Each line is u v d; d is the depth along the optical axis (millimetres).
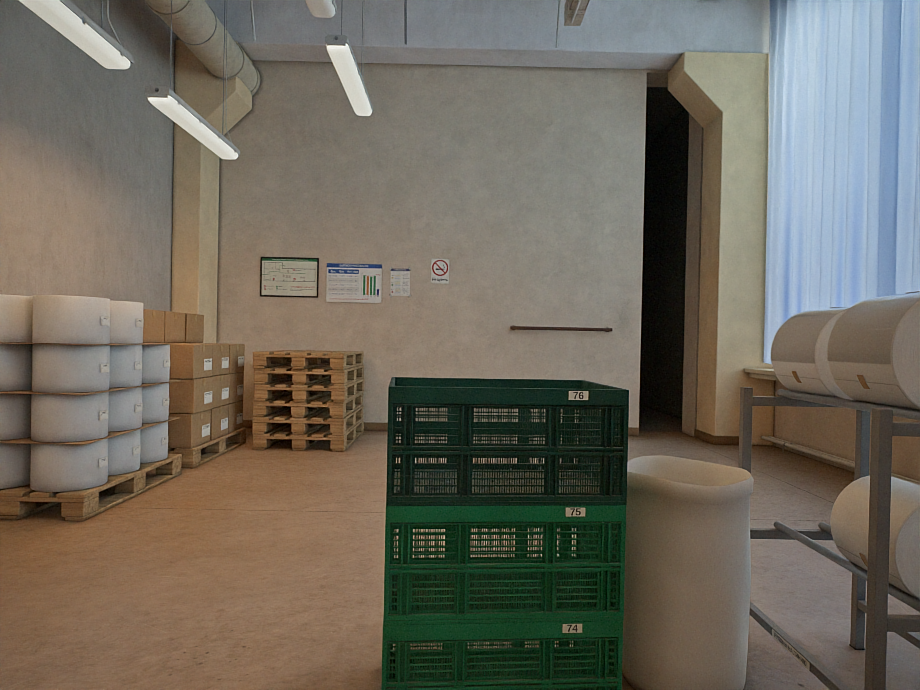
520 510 1569
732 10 6426
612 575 1652
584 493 1593
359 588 2531
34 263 4310
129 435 3893
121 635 2096
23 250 4198
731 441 6411
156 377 4240
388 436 1539
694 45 6427
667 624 1741
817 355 1804
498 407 1571
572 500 1581
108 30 5153
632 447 6142
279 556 2883
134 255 5640
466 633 1562
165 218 6222
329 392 6636
